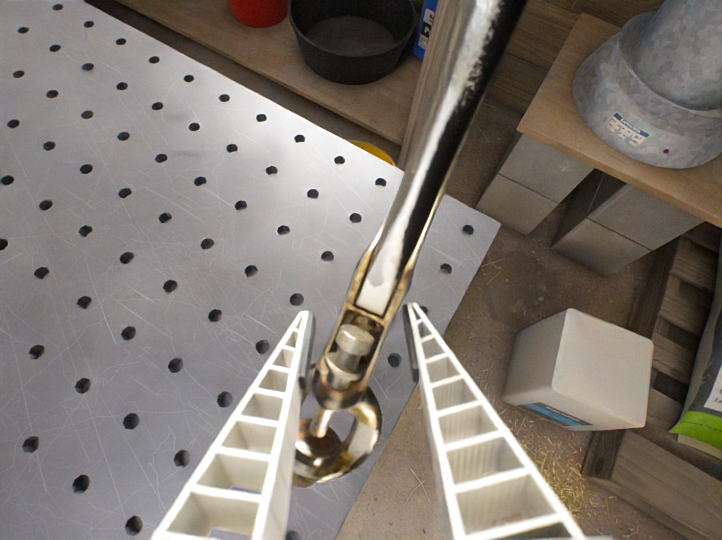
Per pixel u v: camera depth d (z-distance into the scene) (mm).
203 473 88
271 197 392
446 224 392
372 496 945
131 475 291
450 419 97
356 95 1174
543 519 72
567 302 1174
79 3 481
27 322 330
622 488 891
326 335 341
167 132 414
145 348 327
